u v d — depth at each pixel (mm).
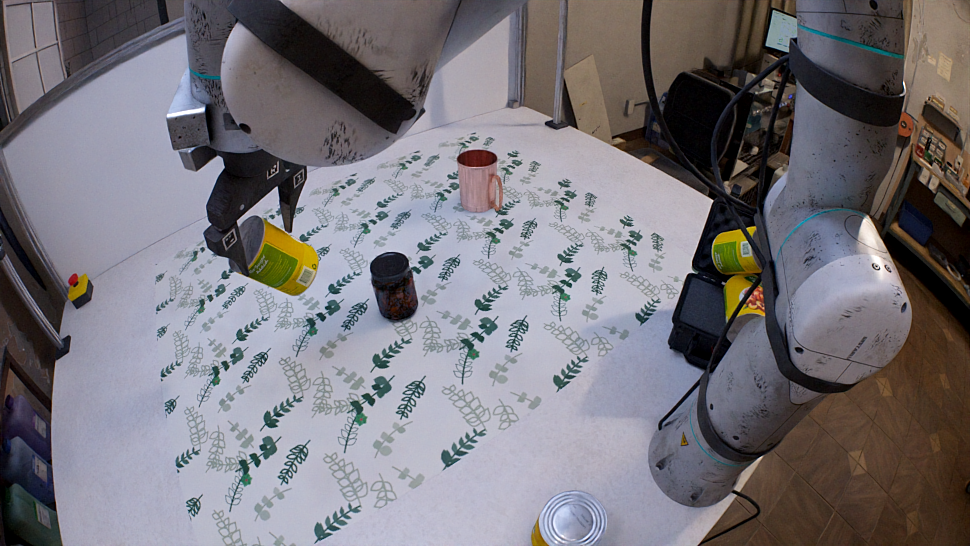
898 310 184
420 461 533
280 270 467
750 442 352
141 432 512
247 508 453
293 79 146
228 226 342
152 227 897
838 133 215
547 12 2024
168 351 651
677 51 2882
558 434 564
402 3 131
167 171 856
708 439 398
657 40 2669
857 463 1100
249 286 792
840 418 1282
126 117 696
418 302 760
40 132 506
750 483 1164
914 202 2061
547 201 1006
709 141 1732
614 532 448
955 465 816
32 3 598
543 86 2341
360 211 986
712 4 2783
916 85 1627
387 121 170
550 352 674
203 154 328
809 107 234
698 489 453
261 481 489
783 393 295
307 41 132
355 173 1132
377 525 460
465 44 176
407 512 476
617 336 695
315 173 1147
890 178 2231
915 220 1833
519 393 617
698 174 318
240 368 637
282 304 755
